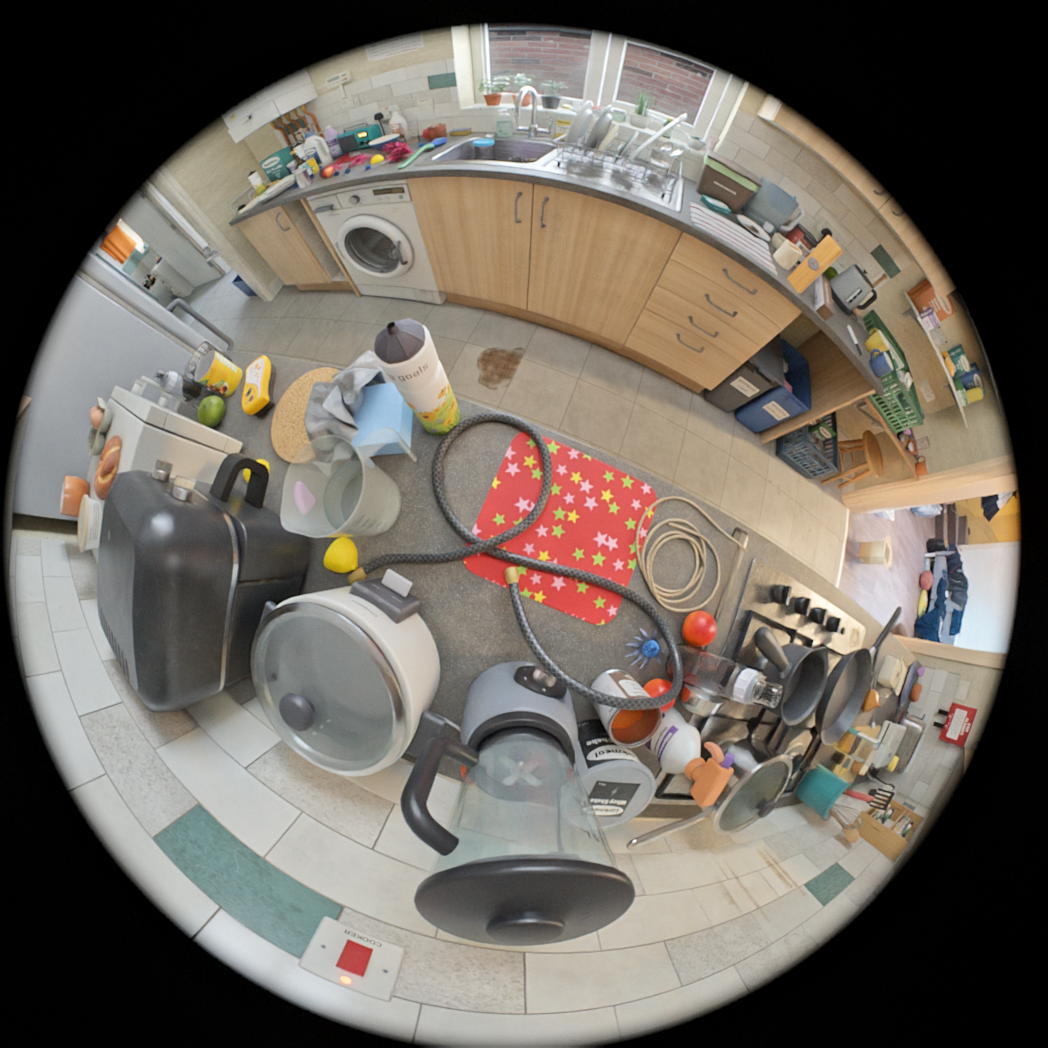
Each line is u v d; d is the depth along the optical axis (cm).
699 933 11.1
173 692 17.5
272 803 21.2
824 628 43.5
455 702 44.1
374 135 45.9
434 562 43.5
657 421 138.7
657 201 49.6
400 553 45.2
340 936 7.9
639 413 138.9
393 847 24.6
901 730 31.1
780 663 32.5
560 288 104.6
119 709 11.9
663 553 45.0
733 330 82.8
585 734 39.2
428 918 9.3
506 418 44.7
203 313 148.3
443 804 36.5
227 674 27.7
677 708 43.7
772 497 136.8
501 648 44.5
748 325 75.9
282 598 38.5
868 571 133.9
